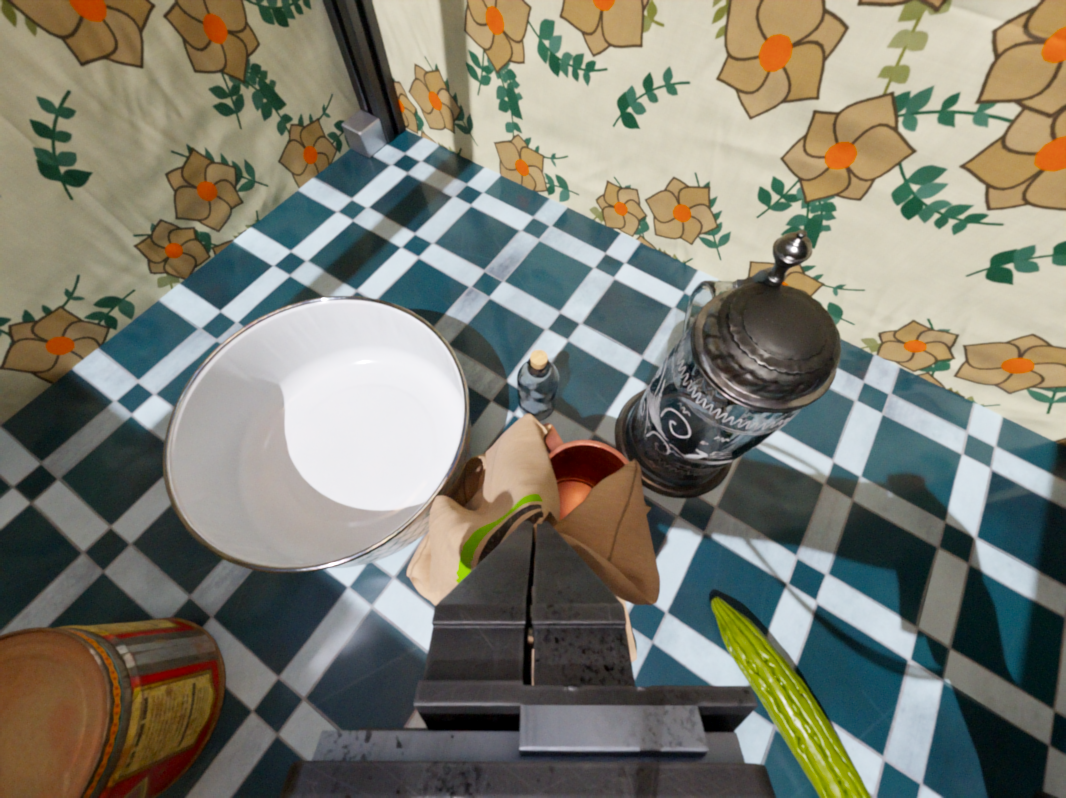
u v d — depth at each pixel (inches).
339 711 13.30
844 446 17.14
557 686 3.84
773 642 14.28
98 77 14.29
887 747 13.17
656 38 14.20
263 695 13.43
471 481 15.62
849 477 16.62
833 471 16.71
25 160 13.87
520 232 21.45
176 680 11.87
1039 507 16.27
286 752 12.87
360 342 17.48
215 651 13.74
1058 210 12.04
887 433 17.40
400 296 19.73
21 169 13.90
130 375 17.86
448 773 3.37
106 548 15.11
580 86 16.89
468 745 3.69
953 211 13.38
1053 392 15.93
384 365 18.15
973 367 16.88
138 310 18.93
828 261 16.81
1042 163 11.50
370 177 22.85
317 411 17.25
